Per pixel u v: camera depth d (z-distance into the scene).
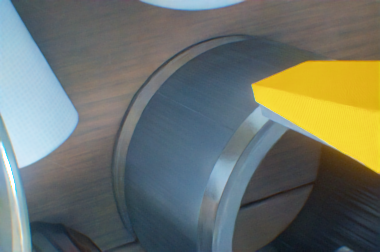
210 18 0.470
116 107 0.460
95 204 0.468
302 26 0.495
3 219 0.222
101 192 0.468
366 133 0.078
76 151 0.456
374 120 0.076
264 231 0.517
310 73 0.097
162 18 0.459
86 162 0.460
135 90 0.462
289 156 0.511
